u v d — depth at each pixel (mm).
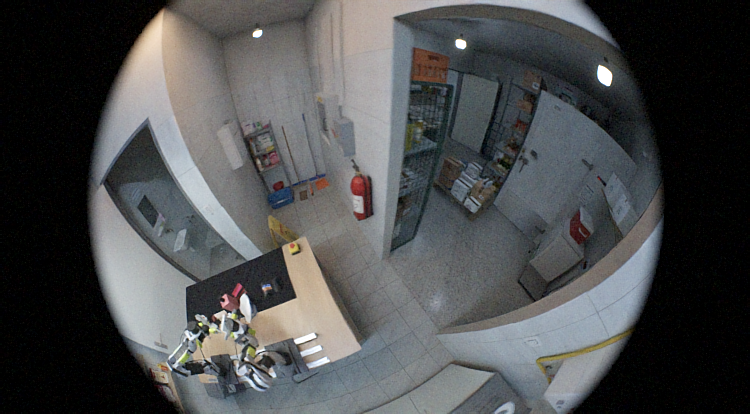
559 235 1192
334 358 622
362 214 1441
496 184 2569
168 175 1062
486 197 2196
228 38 816
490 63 2628
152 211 668
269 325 705
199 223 1720
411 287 1704
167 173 1038
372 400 780
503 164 2300
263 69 1478
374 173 1208
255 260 1020
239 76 1329
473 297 1540
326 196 2758
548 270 1363
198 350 350
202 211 828
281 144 2404
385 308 1539
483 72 2962
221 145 1094
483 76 3034
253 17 674
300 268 1021
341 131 1188
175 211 1153
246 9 456
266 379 267
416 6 302
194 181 685
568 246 1058
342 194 2534
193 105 570
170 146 439
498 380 379
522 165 1793
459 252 1996
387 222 1431
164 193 951
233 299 729
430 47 2366
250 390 576
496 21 778
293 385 806
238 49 1040
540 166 1561
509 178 2183
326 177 3137
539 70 1624
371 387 898
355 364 1087
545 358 206
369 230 1910
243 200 1431
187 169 608
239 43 983
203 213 841
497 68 2554
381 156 1020
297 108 2174
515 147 2123
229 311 693
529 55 1266
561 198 1347
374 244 1950
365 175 1383
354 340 711
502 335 493
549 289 1275
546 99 1103
